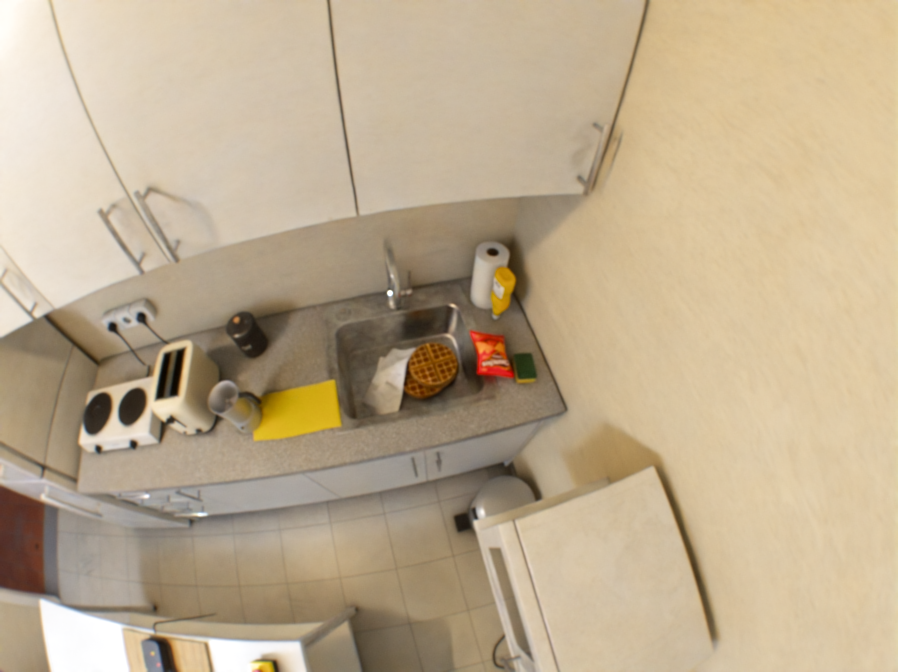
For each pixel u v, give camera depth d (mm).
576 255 851
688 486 558
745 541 400
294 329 1200
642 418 698
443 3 338
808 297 283
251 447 956
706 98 342
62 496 781
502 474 1817
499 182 642
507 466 1842
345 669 1066
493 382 1103
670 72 382
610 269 724
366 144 512
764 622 312
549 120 539
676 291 539
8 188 250
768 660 268
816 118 189
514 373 1126
